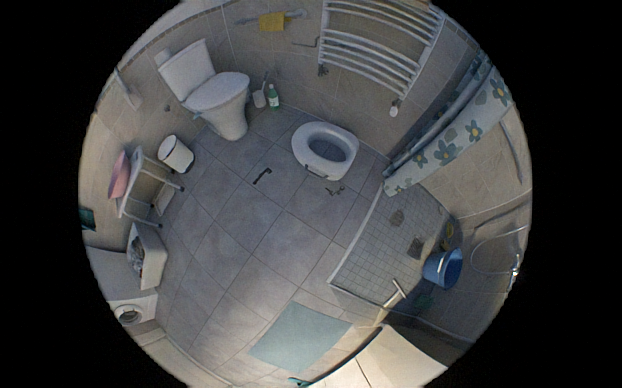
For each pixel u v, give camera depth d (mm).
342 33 313
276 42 533
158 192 818
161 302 498
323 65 593
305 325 594
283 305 642
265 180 867
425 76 315
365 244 758
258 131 985
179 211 783
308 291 675
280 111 1053
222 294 635
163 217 757
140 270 414
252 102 1099
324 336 563
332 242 764
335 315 622
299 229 784
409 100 485
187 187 840
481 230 422
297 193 846
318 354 501
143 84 237
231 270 693
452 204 738
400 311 596
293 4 233
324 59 490
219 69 733
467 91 131
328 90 749
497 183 257
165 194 812
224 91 518
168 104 553
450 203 752
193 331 468
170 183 692
